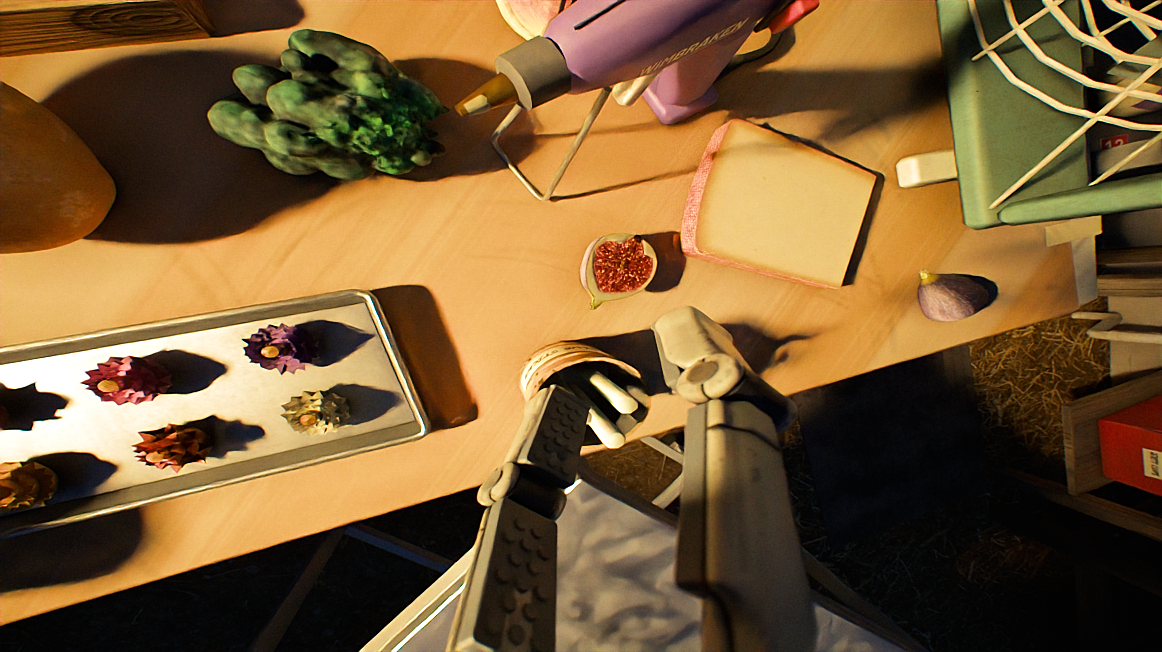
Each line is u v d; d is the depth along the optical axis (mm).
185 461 221
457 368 263
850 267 319
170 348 223
